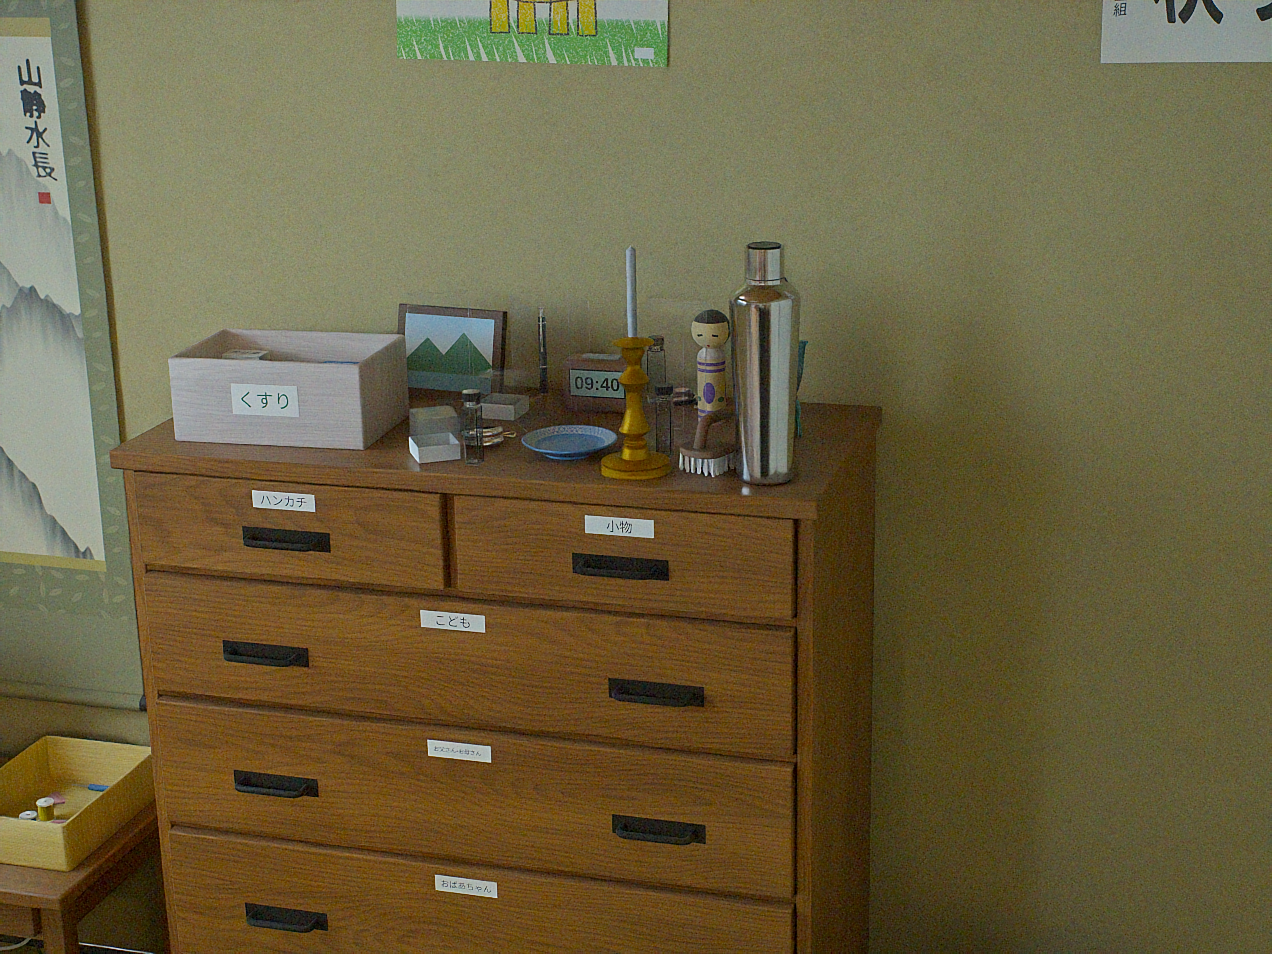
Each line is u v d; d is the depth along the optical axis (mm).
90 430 3100
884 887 2946
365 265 2898
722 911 2548
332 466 2522
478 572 2508
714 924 2556
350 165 2860
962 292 2663
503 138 2784
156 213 2970
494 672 2543
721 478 2439
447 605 2534
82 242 3008
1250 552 2653
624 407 2708
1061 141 2572
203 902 2777
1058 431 2680
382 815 2652
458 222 2838
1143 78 2522
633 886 2587
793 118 2661
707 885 2543
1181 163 2538
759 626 2435
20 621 3239
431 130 2810
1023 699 2802
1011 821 2859
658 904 2571
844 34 2611
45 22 2919
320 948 2743
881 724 2874
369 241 2885
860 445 2593
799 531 2387
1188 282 2577
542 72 2741
